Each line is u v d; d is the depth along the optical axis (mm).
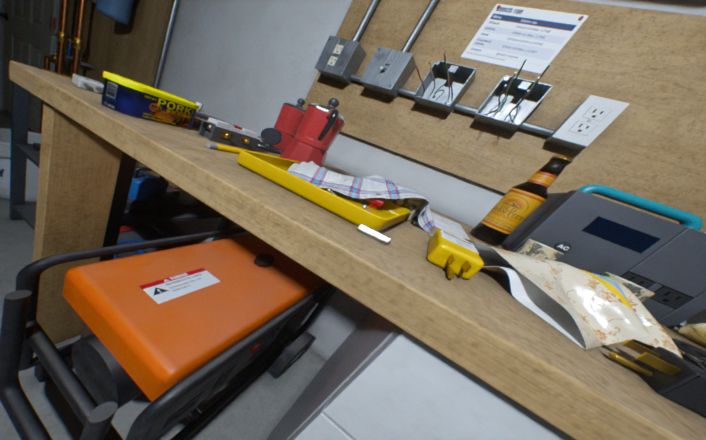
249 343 396
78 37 1149
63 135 381
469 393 152
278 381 746
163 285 453
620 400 104
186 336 377
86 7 1205
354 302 802
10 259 786
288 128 563
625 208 321
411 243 219
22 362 480
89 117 252
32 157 776
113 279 424
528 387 113
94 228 507
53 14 1355
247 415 632
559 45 490
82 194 451
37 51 1550
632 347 138
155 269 483
